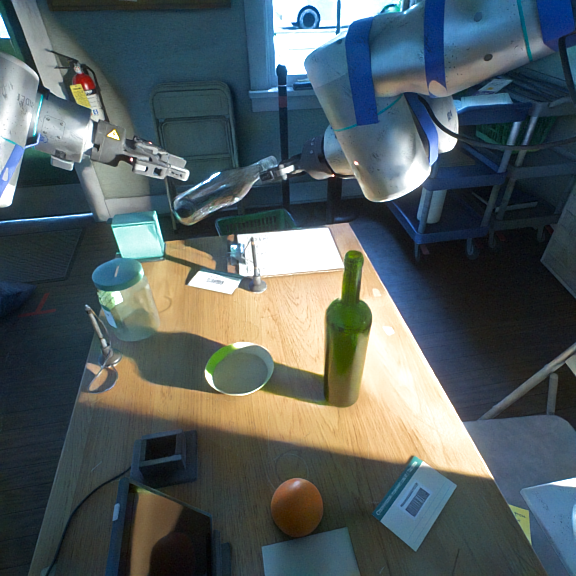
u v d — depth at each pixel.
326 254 1.148
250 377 0.817
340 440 0.714
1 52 0.554
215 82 2.382
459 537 0.594
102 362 0.840
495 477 0.984
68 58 2.117
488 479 0.660
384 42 0.447
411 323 2.012
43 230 2.704
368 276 1.080
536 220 2.382
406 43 0.435
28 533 1.281
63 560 0.572
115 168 2.600
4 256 2.459
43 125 0.664
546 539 0.879
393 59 0.446
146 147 0.793
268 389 0.798
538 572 0.560
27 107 0.597
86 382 0.812
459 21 0.406
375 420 0.744
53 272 2.333
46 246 2.540
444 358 1.836
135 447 0.687
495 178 2.087
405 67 0.446
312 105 2.572
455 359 1.831
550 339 1.926
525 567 0.565
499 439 1.061
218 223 2.346
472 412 1.618
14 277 2.297
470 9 0.399
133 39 2.193
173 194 2.560
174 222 2.625
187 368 0.839
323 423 0.740
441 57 0.427
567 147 2.395
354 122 0.507
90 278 2.298
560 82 2.295
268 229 2.709
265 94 2.439
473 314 2.061
